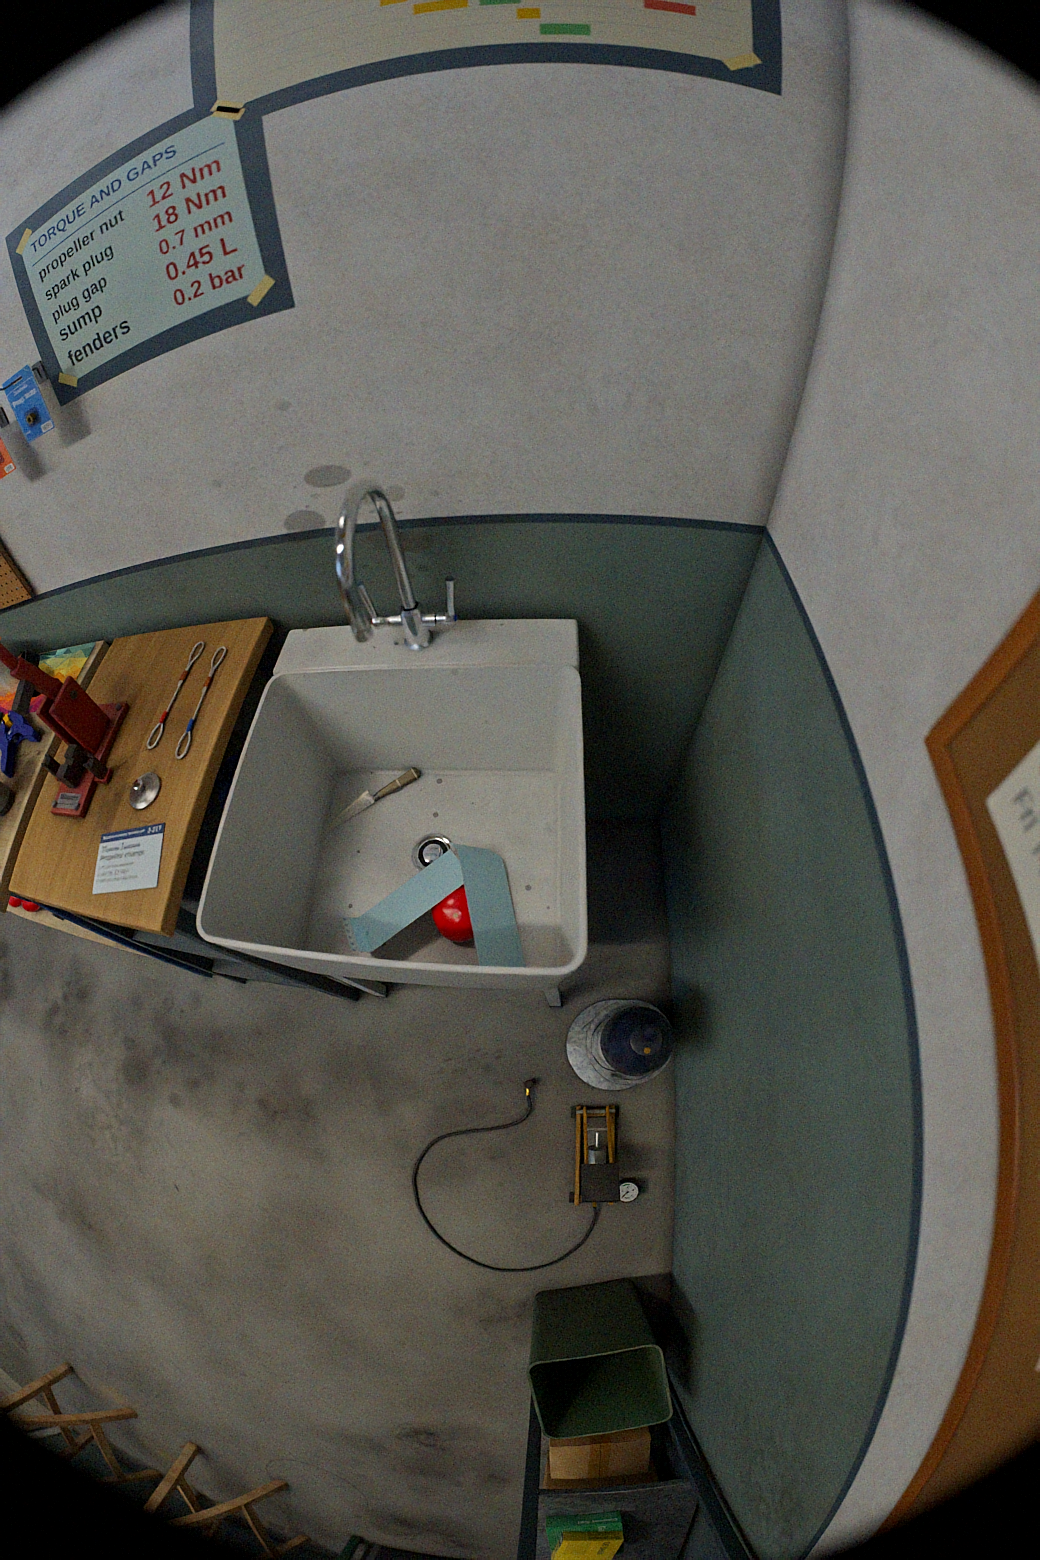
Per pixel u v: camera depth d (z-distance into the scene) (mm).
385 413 594
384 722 981
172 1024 1280
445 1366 745
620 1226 1010
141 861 633
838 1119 449
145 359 445
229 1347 669
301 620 931
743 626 875
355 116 221
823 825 592
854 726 521
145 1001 1310
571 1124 1177
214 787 1105
